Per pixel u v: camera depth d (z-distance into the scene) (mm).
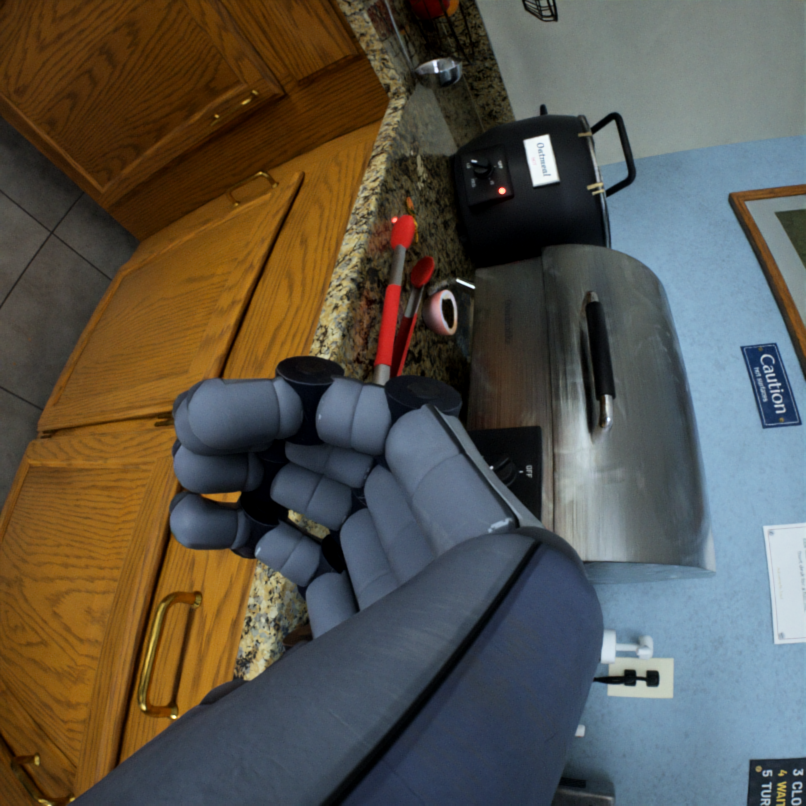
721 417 740
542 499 424
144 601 359
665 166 1097
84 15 470
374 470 85
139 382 563
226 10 492
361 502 98
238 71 577
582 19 838
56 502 524
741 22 714
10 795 306
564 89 1024
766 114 900
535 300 546
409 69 608
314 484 99
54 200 852
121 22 489
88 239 944
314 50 542
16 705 376
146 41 523
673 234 980
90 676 345
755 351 753
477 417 505
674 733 534
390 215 479
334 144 688
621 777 536
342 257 416
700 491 423
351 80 600
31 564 487
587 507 396
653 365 470
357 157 571
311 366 75
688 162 1063
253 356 440
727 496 673
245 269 550
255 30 529
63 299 885
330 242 480
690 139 1053
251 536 103
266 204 634
